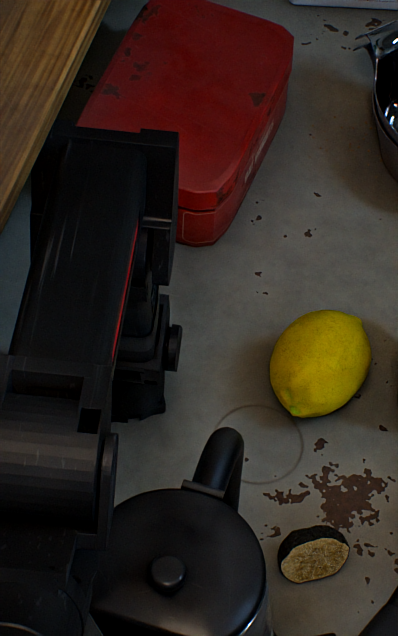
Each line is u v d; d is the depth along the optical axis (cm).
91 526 92.2
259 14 172.1
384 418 148.2
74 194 103.0
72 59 102.3
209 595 114.7
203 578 115.2
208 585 115.0
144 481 144.3
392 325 153.2
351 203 160.2
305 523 142.7
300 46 170.0
